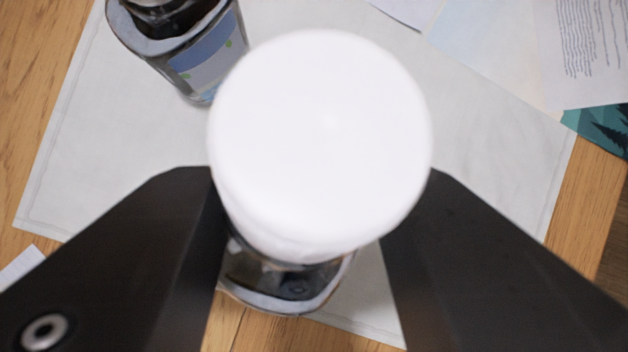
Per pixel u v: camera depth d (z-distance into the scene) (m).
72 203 0.367
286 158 0.051
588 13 0.406
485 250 0.072
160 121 0.375
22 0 0.369
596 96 0.404
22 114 0.367
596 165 0.405
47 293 0.062
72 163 0.368
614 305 0.061
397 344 0.386
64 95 0.369
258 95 0.052
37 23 0.370
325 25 0.388
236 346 0.376
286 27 0.385
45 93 0.369
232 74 0.053
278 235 0.050
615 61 0.406
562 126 0.403
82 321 0.058
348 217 0.050
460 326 0.057
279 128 0.051
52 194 0.366
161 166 0.374
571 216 0.402
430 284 0.065
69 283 0.064
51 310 0.059
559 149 0.402
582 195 0.404
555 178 0.401
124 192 0.371
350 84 0.054
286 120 0.052
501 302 0.061
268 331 0.378
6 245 0.363
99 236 0.074
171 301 0.063
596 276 1.190
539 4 0.403
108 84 0.372
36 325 0.056
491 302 0.061
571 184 0.403
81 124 0.370
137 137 0.373
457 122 0.395
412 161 0.052
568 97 0.403
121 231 0.075
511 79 0.400
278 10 0.385
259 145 0.051
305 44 0.054
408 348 0.079
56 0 0.371
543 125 0.402
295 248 0.056
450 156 0.394
